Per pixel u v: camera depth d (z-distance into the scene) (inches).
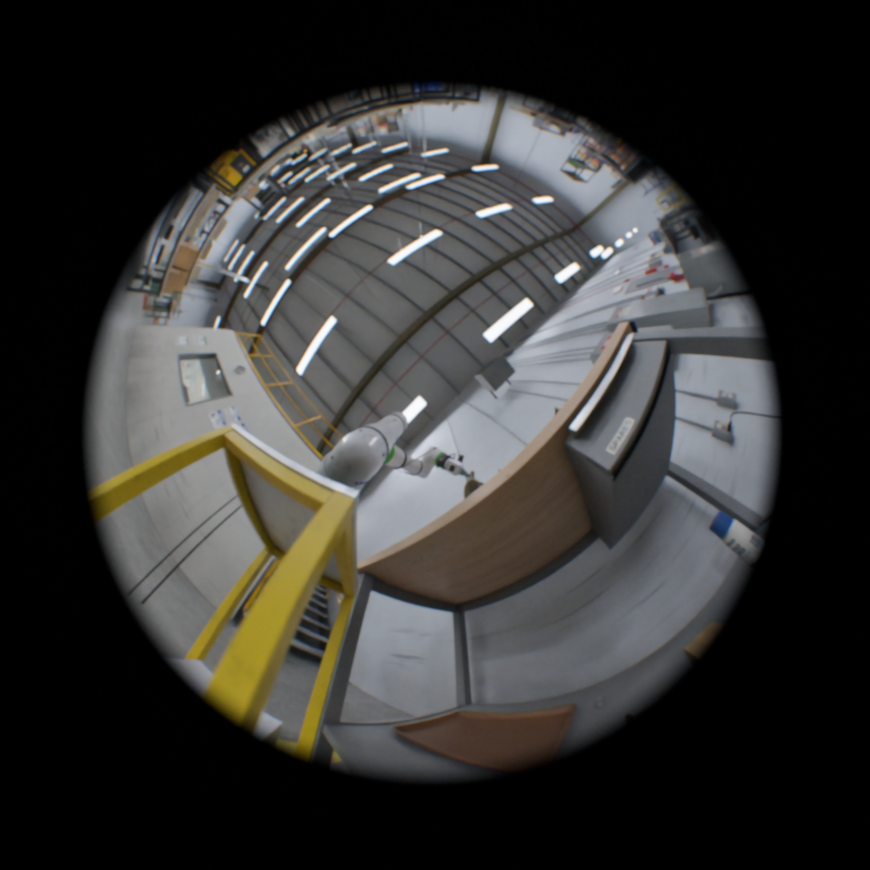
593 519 13.46
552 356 81.74
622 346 7.37
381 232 152.45
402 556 16.18
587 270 141.88
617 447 6.21
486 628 16.14
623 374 7.63
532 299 194.01
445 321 223.48
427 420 272.19
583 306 81.64
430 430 219.92
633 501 7.21
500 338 223.69
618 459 5.91
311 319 213.63
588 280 112.25
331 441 286.96
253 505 8.74
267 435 70.80
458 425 139.82
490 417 99.19
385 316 220.68
